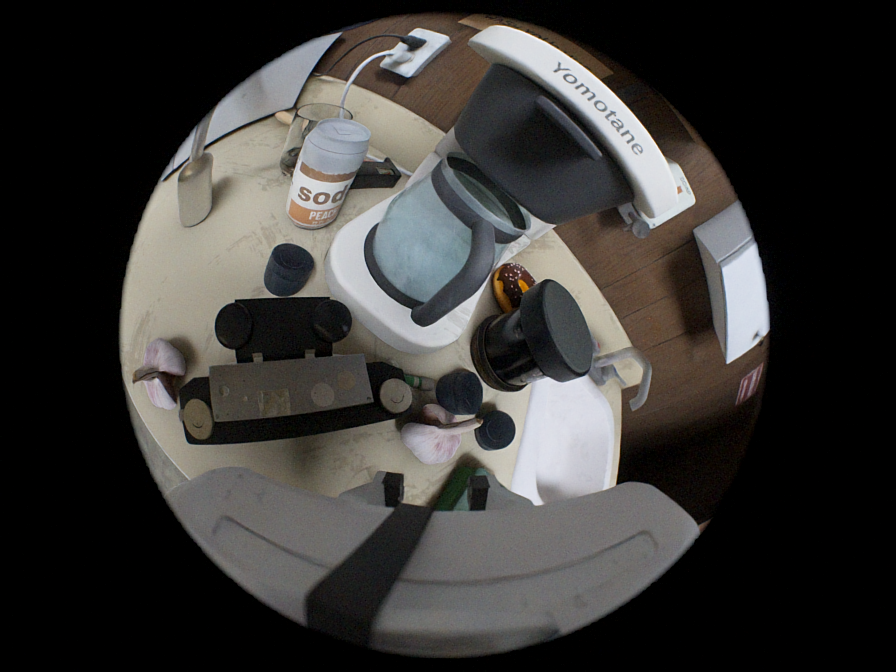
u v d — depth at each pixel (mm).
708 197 175
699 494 495
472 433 272
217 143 159
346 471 182
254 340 126
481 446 267
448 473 236
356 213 285
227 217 175
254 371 116
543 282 247
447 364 286
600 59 90
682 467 749
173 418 96
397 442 220
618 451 515
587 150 67
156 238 98
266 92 151
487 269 145
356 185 291
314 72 211
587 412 522
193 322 135
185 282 133
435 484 223
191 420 78
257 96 141
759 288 107
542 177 110
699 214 218
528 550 51
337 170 171
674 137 141
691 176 176
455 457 248
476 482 115
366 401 153
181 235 130
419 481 216
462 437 262
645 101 121
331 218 237
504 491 103
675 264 326
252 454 139
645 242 335
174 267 123
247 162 199
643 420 761
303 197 188
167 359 88
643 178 73
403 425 230
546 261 443
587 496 77
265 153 221
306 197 189
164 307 111
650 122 154
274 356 137
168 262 117
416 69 211
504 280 359
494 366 284
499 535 61
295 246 198
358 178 279
